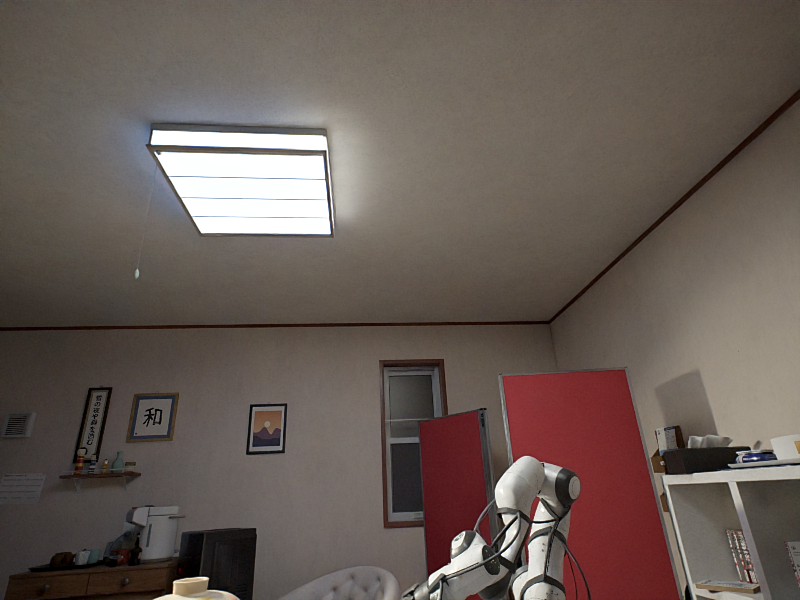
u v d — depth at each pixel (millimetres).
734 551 1855
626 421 2071
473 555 1210
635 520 1927
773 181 1817
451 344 3731
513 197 2237
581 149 1946
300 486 3249
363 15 1372
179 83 1566
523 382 2169
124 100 1623
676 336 2354
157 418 3338
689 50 1534
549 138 1877
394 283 3072
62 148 1824
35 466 3171
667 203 2343
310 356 3602
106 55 1463
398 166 1994
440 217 2370
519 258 2819
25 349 3455
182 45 1440
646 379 2596
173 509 2932
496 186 2152
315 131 1767
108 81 1550
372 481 3299
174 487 3186
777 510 1587
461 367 3666
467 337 3765
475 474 2957
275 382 3506
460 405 3552
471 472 2983
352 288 3117
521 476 1442
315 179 1891
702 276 2178
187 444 3295
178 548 3055
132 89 1582
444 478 3133
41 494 3112
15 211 2187
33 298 3059
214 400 3422
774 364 1817
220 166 1797
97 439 3256
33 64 1486
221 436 3332
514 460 2047
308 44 1451
